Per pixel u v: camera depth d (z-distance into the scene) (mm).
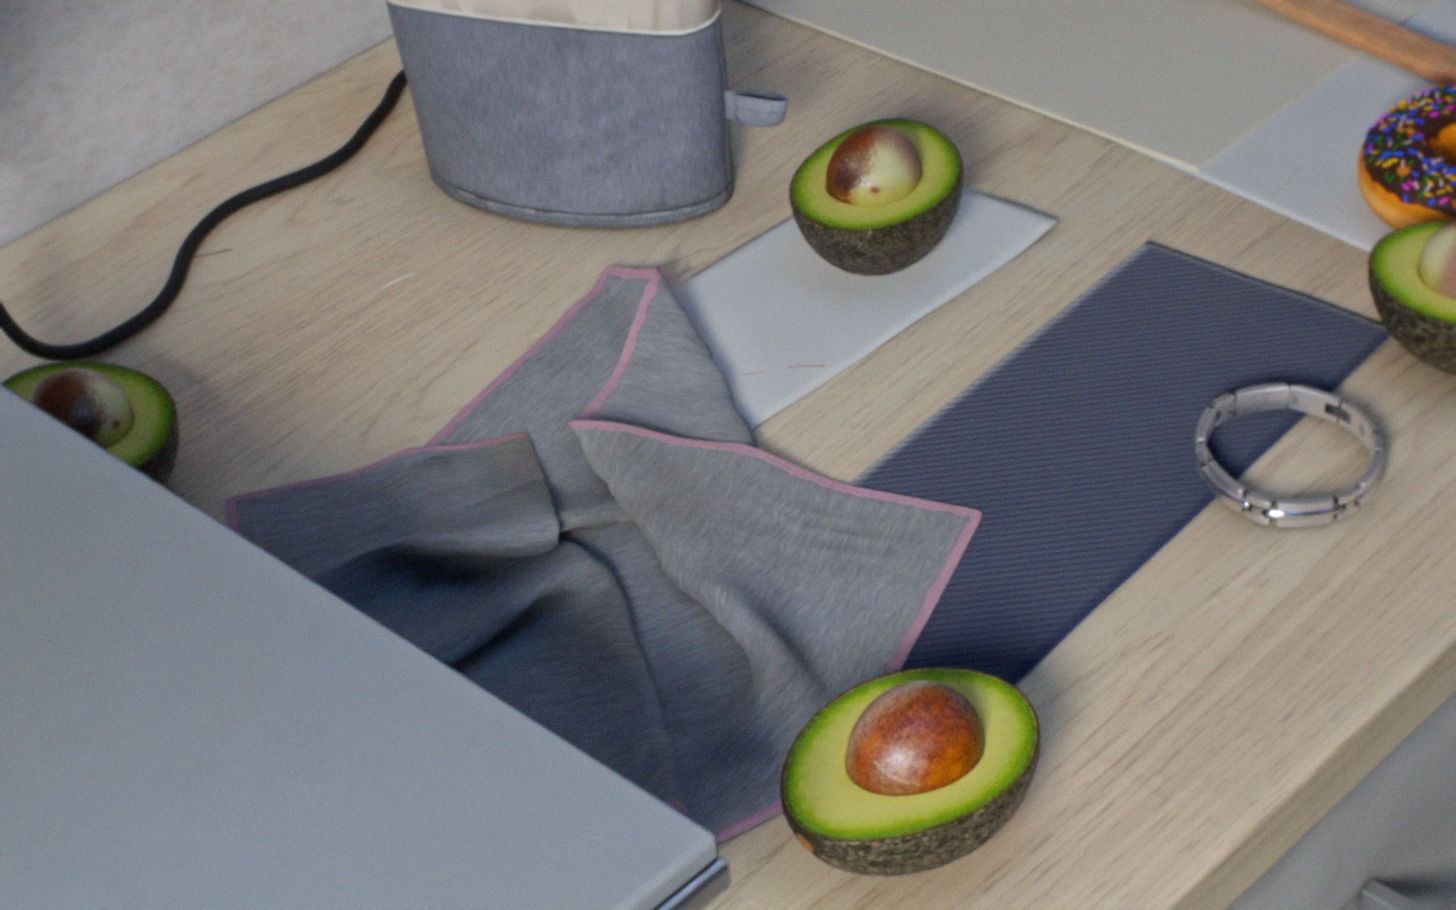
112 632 840
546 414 1102
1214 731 925
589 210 1204
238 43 1318
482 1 1175
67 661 831
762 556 1008
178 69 1298
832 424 1081
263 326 1177
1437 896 1102
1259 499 999
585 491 1057
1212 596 979
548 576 995
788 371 1111
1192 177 1196
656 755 921
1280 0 1283
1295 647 953
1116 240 1164
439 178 1244
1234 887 896
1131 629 969
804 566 1009
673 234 1202
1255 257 1143
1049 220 1174
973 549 1010
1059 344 1106
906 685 870
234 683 816
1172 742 923
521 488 1052
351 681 811
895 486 1044
